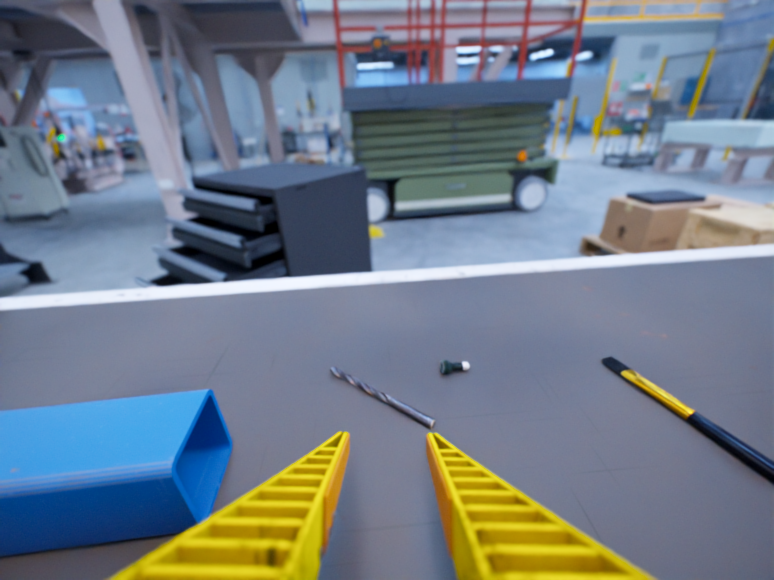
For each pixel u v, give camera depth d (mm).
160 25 3615
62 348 304
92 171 6641
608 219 2661
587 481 176
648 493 169
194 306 362
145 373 268
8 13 4163
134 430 157
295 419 221
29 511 141
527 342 281
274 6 4339
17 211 4688
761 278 360
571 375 245
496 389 236
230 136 5342
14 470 141
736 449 182
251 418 223
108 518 148
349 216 1740
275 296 374
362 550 153
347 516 166
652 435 198
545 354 267
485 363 260
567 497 169
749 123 5052
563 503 167
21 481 137
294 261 1520
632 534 153
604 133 12494
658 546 149
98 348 301
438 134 3645
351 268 1860
